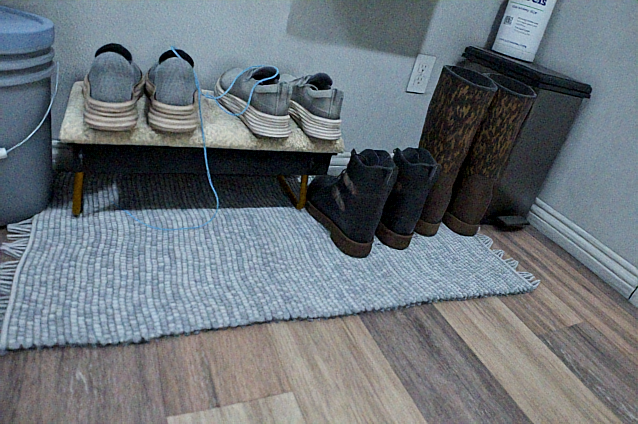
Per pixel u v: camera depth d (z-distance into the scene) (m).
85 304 0.678
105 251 0.803
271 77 0.859
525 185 1.251
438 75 1.325
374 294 0.861
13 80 0.670
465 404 0.677
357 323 0.789
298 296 0.806
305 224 1.048
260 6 1.012
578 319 0.951
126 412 0.542
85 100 0.794
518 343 0.836
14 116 0.706
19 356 0.571
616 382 0.789
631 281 1.070
